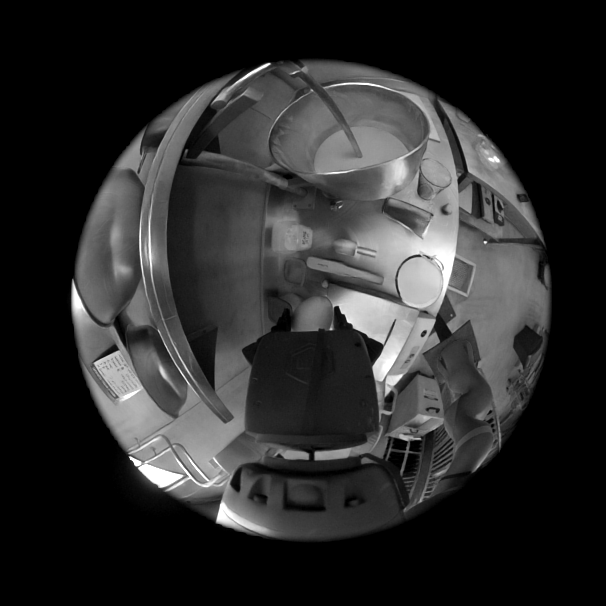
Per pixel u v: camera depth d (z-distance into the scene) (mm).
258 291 597
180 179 159
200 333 379
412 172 100
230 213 357
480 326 724
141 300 177
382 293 432
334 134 158
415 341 375
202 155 114
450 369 401
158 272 87
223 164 169
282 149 144
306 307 188
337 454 461
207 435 392
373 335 416
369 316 406
